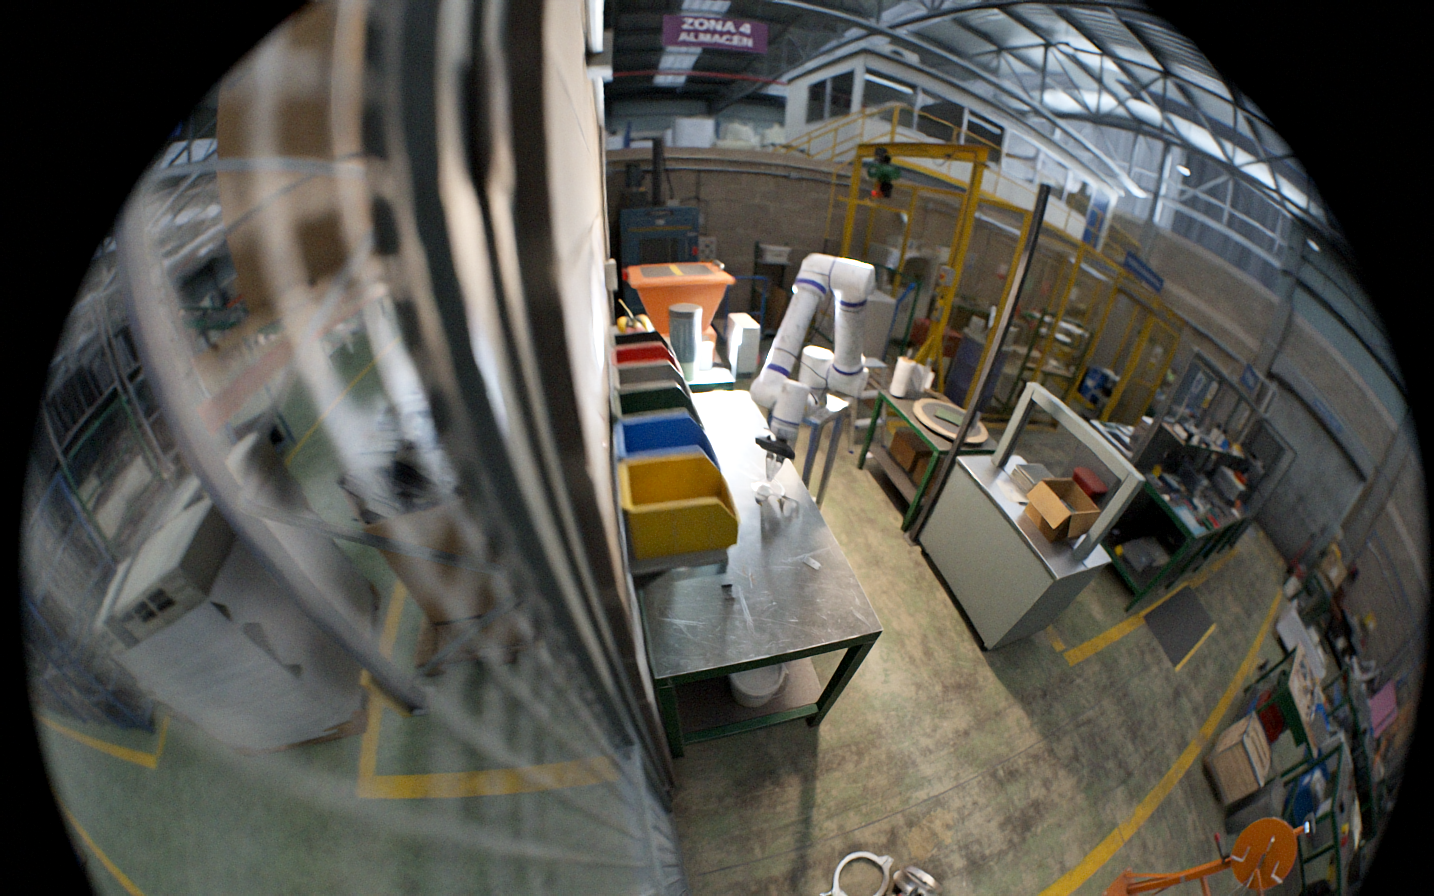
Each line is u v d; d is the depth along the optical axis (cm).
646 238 362.2
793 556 138.4
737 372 215.9
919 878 136.9
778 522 148.6
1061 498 180.1
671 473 82.7
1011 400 408.4
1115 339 443.8
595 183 98.0
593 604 48.0
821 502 267.4
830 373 186.1
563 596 37.3
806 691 177.2
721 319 521.1
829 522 276.7
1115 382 440.1
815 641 117.8
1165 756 160.7
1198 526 175.9
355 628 9.6
